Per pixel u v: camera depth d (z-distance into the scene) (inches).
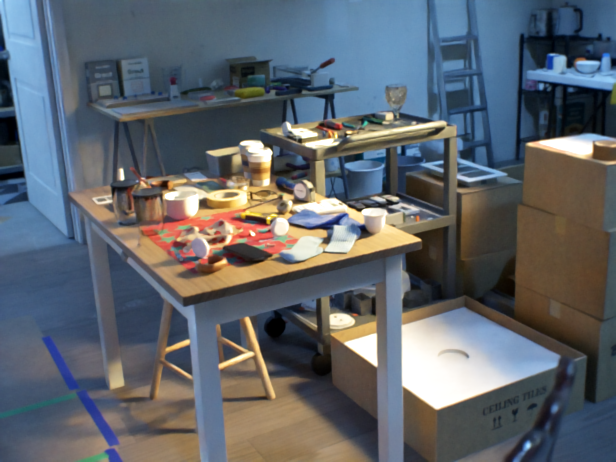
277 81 190.13
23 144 211.99
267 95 175.39
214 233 91.54
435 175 138.32
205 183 113.94
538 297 116.84
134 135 185.32
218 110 193.67
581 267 108.83
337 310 129.62
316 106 206.18
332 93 178.52
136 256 87.93
